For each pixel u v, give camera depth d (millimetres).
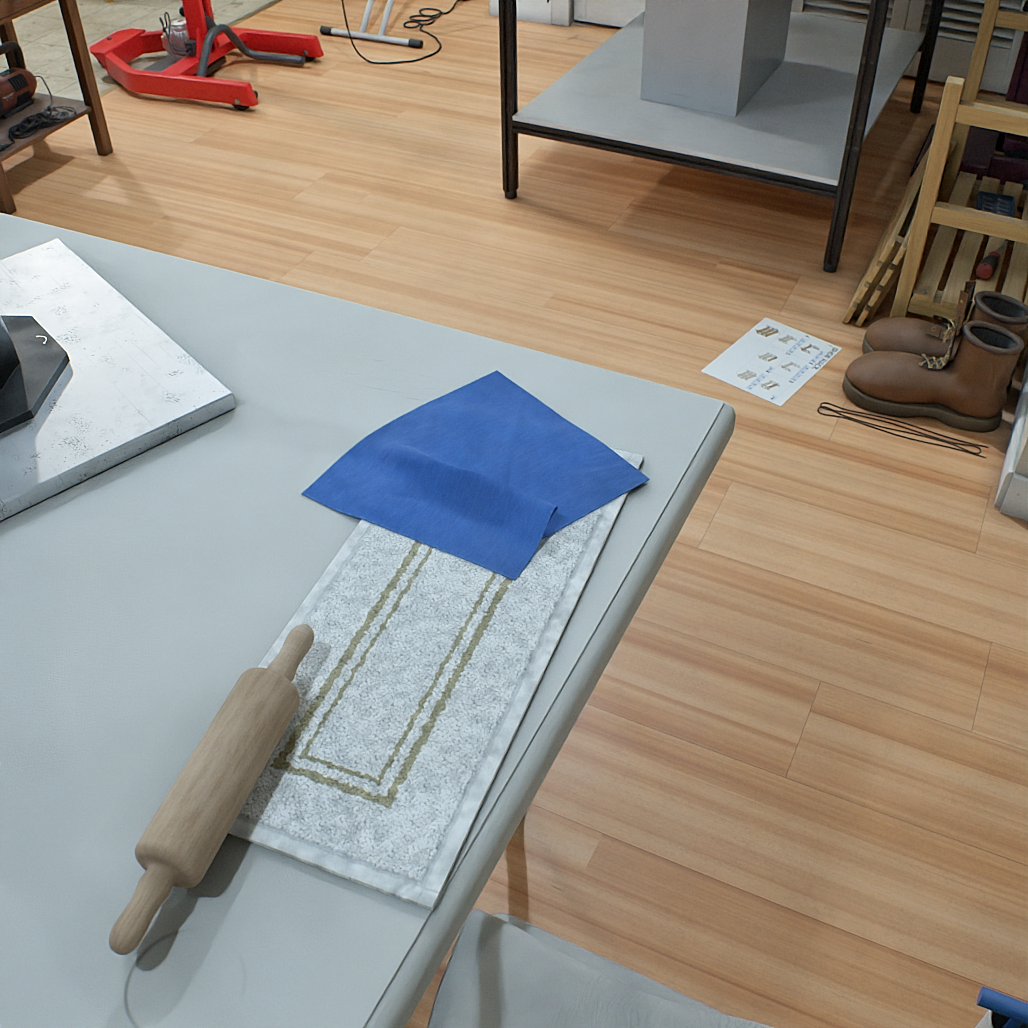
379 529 830
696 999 1292
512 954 1209
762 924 1360
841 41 2991
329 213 2754
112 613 778
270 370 992
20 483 858
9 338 946
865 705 1606
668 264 2538
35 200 2864
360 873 622
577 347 2296
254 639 758
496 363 992
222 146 3071
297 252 2613
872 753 1544
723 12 2457
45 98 3008
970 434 2064
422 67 3476
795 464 2009
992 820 1457
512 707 707
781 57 2845
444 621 762
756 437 2068
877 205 2743
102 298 1059
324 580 793
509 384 966
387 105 3254
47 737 699
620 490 856
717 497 1947
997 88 3253
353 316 1055
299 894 617
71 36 2817
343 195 2825
